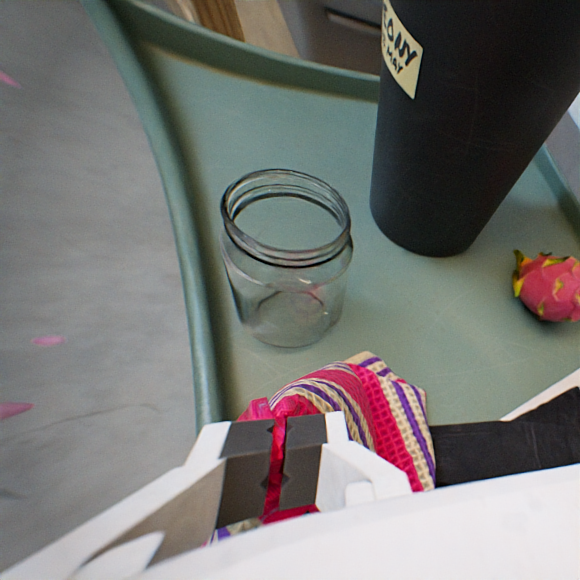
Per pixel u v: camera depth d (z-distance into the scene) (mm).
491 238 493
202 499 88
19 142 1146
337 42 696
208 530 94
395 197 375
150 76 411
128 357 962
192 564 62
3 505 838
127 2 414
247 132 428
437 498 77
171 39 431
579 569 68
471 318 418
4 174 1098
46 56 1290
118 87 1317
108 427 899
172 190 331
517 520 75
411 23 256
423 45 258
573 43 245
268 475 102
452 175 330
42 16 1350
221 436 98
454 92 270
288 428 106
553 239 541
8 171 1104
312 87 494
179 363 983
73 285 1008
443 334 394
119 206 1130
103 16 393
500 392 386
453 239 413
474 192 350
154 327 1005
